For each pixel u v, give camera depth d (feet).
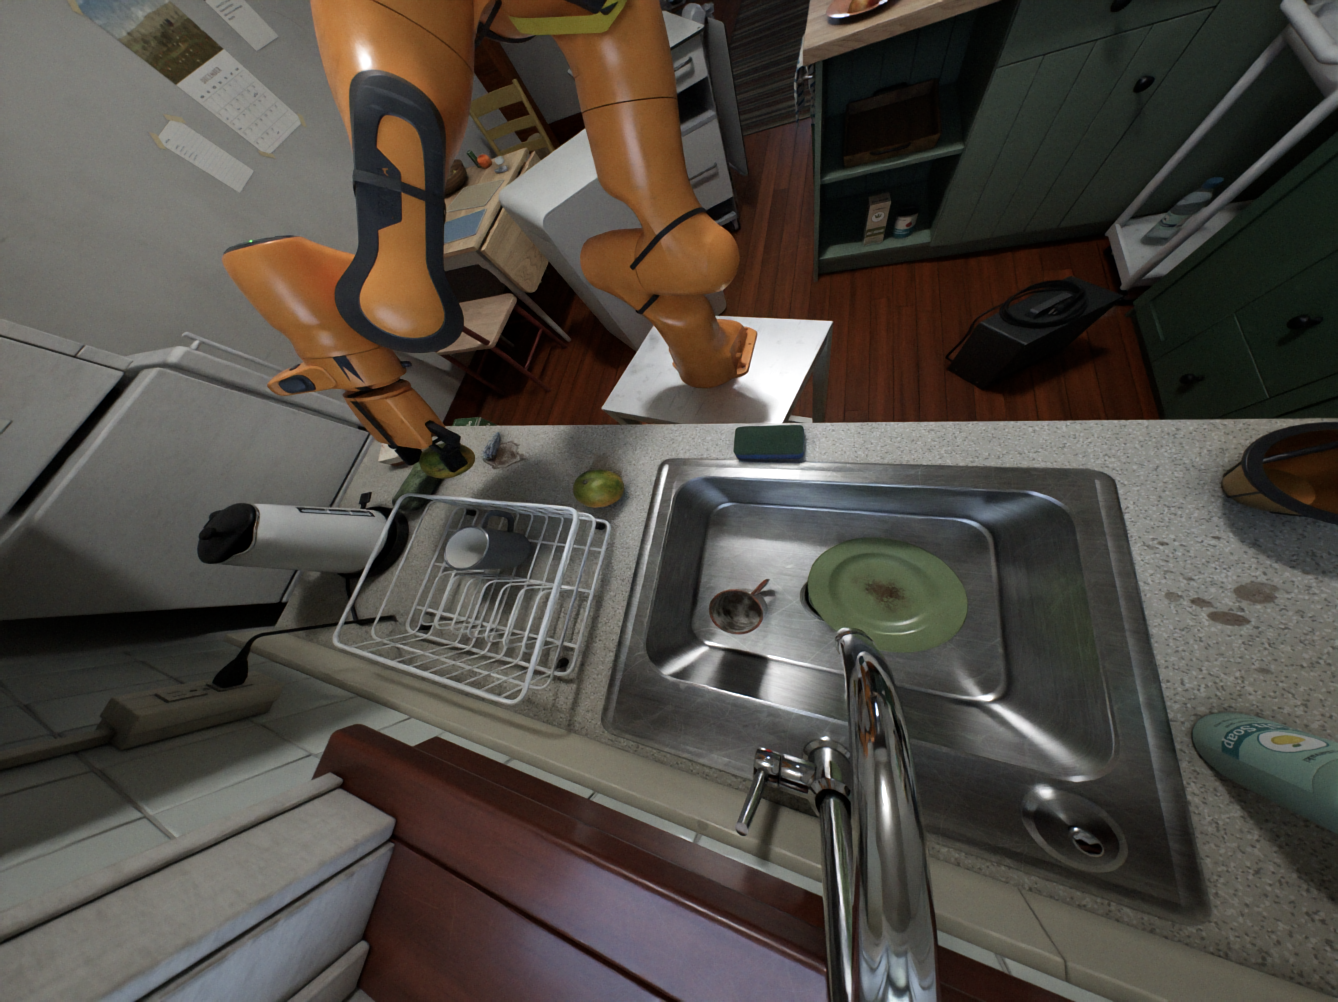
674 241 1.597
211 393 2.230
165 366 2.132
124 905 0.731
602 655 1.693
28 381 1.791
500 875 0.897
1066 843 1.040
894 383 4.754
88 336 3.356
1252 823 0.977
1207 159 3.638
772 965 0.697
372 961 0.912
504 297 5.834
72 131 3.224
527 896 0.863
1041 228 4.521
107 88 3.364
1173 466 1.311
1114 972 0.844
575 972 0.783
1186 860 0.980
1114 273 4.419
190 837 0.869
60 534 1.813
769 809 1.258
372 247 1.043
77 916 0.703
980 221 4.527
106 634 2.142
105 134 3.369
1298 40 2.589
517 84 5.613
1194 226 3.278
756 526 2.241
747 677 1.656
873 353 5.011
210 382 2.250
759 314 5.904
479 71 8.910
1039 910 0.986
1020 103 3.395
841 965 0.600
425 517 2.406
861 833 0.420
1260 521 1.189
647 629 1.675
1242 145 3.499
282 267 1.143
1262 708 1.044
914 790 0.442
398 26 0.925
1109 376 4.018
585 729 1.593
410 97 0.948
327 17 0.907
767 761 1.187
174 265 3.769
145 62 3.537
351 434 2.909
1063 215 4.336
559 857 0.872
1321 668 1.039
